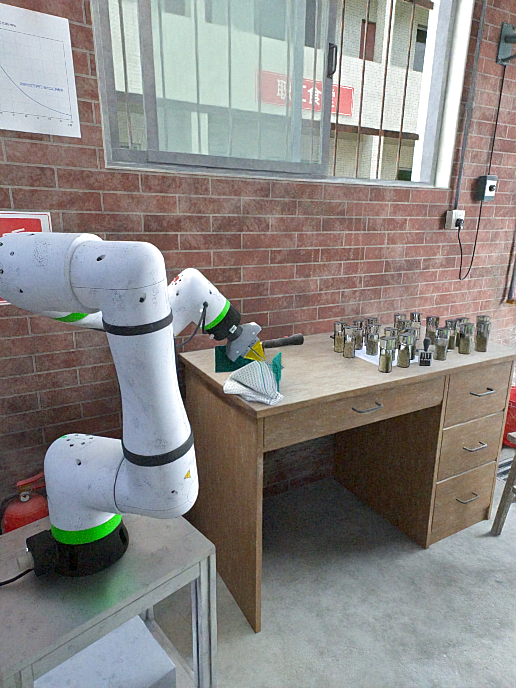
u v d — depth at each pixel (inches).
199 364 60.54
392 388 57.11
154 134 60.81
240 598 57.99
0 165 50.39
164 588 35.03
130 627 44.60
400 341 59.12
